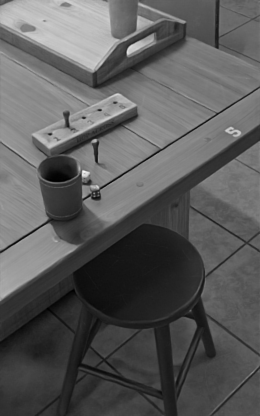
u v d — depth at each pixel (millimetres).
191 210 2197
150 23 1569
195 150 1210
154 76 1406
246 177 2320
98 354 1778
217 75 1404
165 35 1475
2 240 1045
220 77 1398
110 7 1467
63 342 1807
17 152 1215
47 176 1075
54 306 1902
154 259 1430
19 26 1570
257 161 2386
